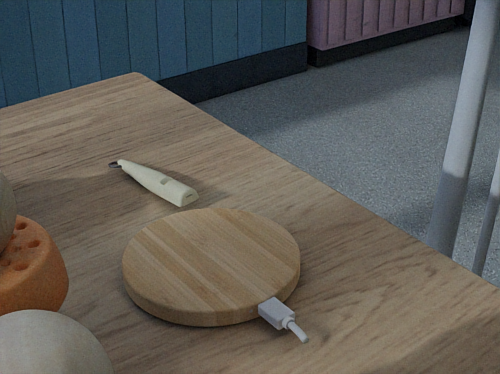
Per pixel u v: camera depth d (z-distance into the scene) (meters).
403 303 0.400
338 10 2.639
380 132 2.283
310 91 2.555
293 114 2.390
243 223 0.448
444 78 2.679
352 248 0.445
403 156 2.148
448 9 3.041
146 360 0.359
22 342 0.190
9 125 0.589
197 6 2.321
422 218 1.860
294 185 0.510
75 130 0.581
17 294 0.276
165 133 0.578
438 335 0.377
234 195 0.497
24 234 0.308
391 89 2.580
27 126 0.588
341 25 2.688
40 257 0.292
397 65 2.784
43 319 0.199
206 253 0.420
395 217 1.864
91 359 0.198
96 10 2.106
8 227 0.283
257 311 0.386
